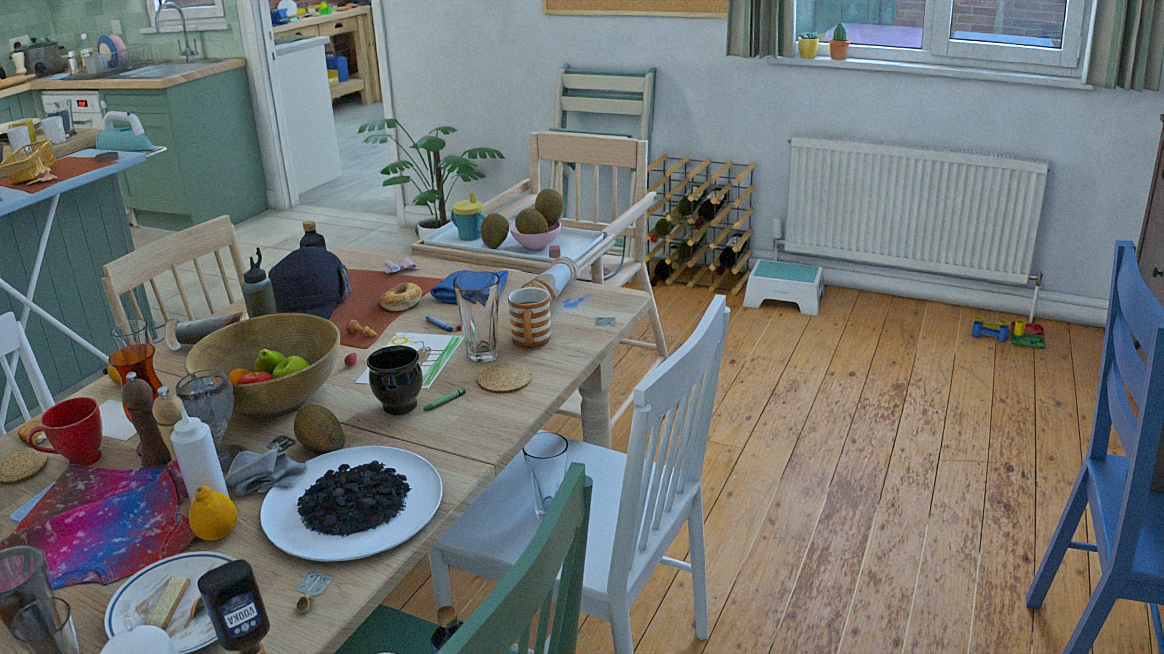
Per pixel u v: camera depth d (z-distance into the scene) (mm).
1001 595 2003
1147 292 1349
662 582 2127
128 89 4322
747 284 3514
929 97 3201
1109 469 1703
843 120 3389
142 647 849
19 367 2915
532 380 1568
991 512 2290
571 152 2523
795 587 2085
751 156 3626
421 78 4181
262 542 1178
